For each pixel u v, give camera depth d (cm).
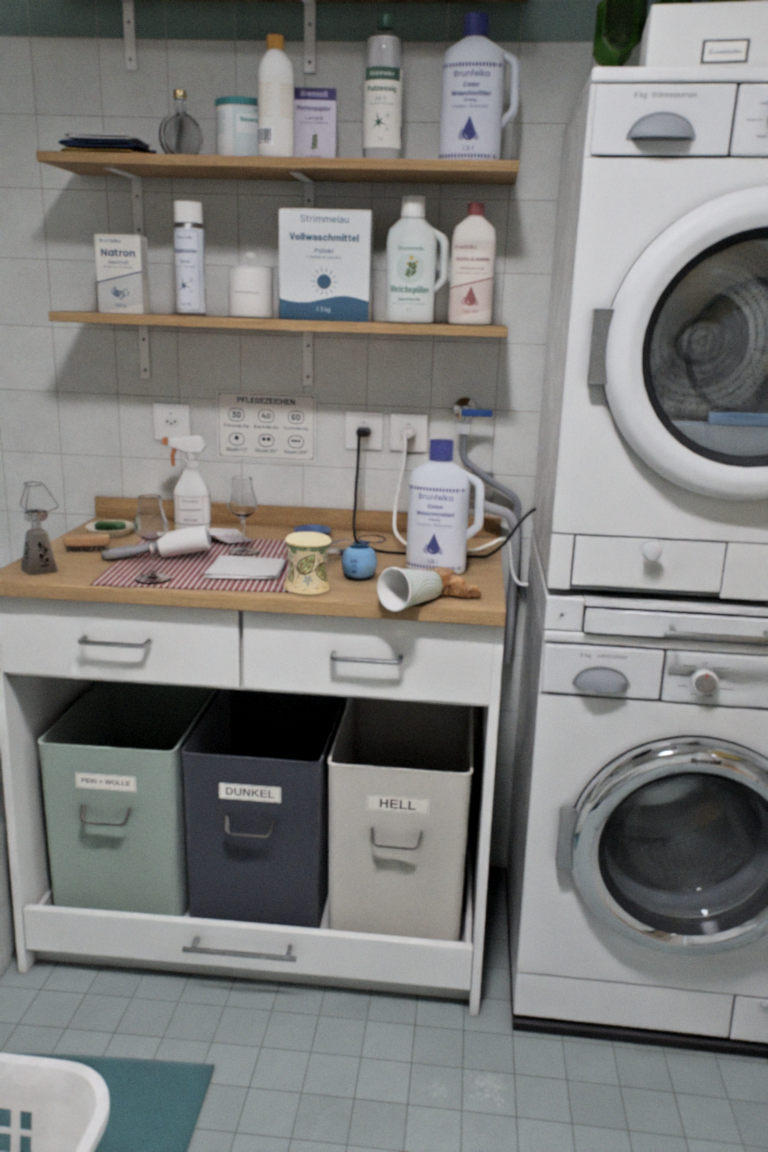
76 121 212.4
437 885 200.8
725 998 190.0
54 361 227.8
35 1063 150.8
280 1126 173.1
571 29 197.5
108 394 228.6
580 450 163.1
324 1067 186.2
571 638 172.4
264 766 197.0
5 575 185.5
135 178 213.6
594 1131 174.2
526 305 213.0
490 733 182.6
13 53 210.0
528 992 194.5
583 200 152.3
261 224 214.2
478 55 186.8
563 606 171.1
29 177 216.7
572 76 199.7
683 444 157.4
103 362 226.6
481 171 186.8
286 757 239.9
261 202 212.9
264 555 204.9
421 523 192.3
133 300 207.8
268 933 200.5
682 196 150.7
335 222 196.7
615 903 181.9
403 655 180.1
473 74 187.8
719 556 165.8
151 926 203.0
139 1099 177.2
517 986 194.4
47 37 208.4
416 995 205.8
